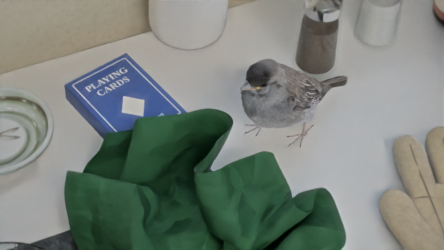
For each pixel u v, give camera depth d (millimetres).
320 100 846
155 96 863
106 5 940
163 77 904
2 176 825
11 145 836
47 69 906
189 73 908
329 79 875
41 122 845
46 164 834
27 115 854
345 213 811
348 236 797
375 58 928
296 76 806
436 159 824
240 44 935
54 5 912
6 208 804
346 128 871
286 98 794
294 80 800
